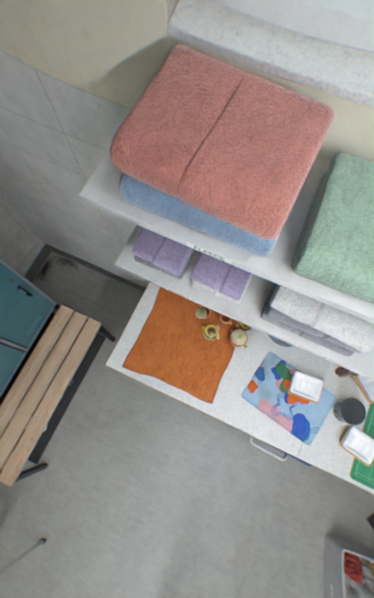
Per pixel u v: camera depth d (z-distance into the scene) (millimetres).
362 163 614
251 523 2002
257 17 629
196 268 925
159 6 610
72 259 2443
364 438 1257
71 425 2146
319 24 603
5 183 1676
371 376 923
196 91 559
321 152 720
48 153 1225
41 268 2447
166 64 576
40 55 831
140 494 2039
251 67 623
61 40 766
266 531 1991
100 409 2175
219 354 1376
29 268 2328
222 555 1955
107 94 837
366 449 1258
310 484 2064
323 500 2040
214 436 2136
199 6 634
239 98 554
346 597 1887
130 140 534
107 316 2351
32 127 1117
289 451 1277
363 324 810
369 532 1999
